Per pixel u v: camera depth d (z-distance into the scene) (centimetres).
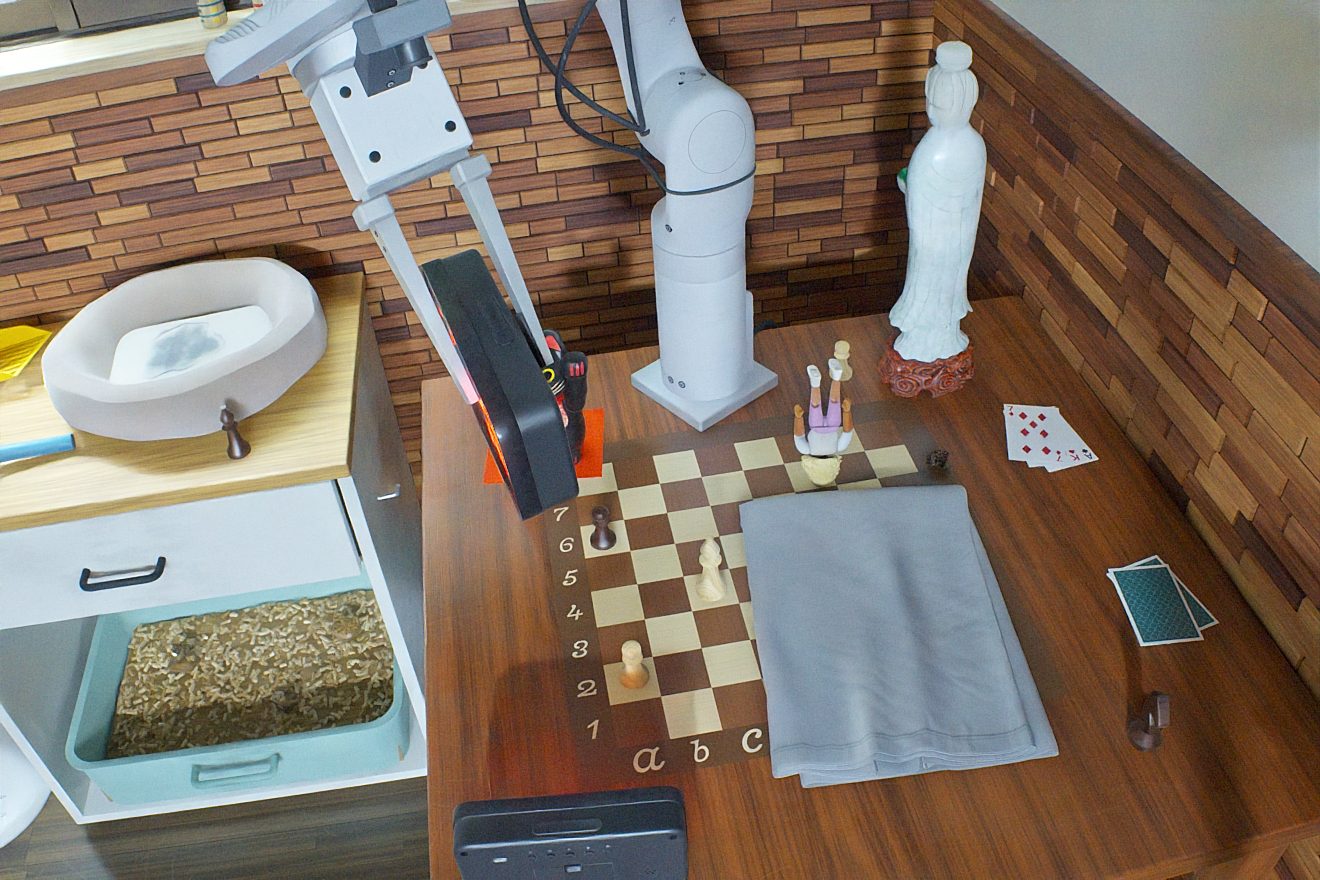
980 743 82.5
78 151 134.4
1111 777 80.2
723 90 95.4
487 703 89.0
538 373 55.9
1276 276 82.3
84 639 168.1
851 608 93.4
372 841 157.8
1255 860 85.1
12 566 121.7
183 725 162.8
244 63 49.8
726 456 110.7
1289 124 79.4
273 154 140.2
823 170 156.4
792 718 84.3
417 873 153.6
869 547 97.5
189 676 170.7
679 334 110.7
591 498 107.0
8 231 139.0
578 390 104.7
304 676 170.0
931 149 99.8
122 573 125.4
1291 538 86.1
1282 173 81.3
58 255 142.6
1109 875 74.2
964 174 101.1
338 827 159.8
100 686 163.5
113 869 154.7
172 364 129.2
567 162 148.8
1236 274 88.6
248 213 144.6
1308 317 80.3
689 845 78.4
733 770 83.1
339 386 132.0
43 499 118.9
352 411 129.1
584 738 85.9
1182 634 89.9
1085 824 77.4
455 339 58.2
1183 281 96.7
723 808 80.6
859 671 87.2
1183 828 76.4
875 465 108.5
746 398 116.2
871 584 94.9
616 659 91.8
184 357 131.8
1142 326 105.2
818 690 87.2
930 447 110.1
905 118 153.3
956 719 84.2
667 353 113.7
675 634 93.6
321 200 145.5
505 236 58.7
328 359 136.5
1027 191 125.3
